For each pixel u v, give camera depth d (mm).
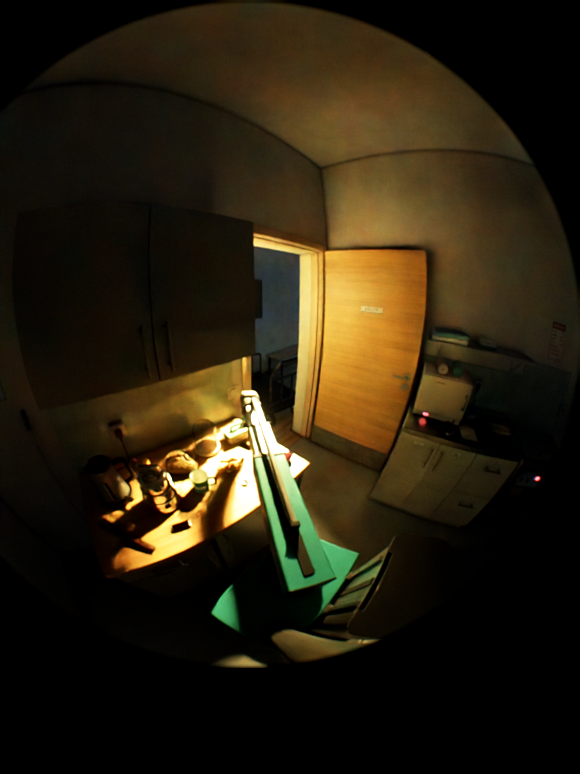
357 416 1722
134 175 689
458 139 425
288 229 1444
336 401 1894
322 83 513
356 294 1596
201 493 720
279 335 4271
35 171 343
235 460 925
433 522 696
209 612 377
